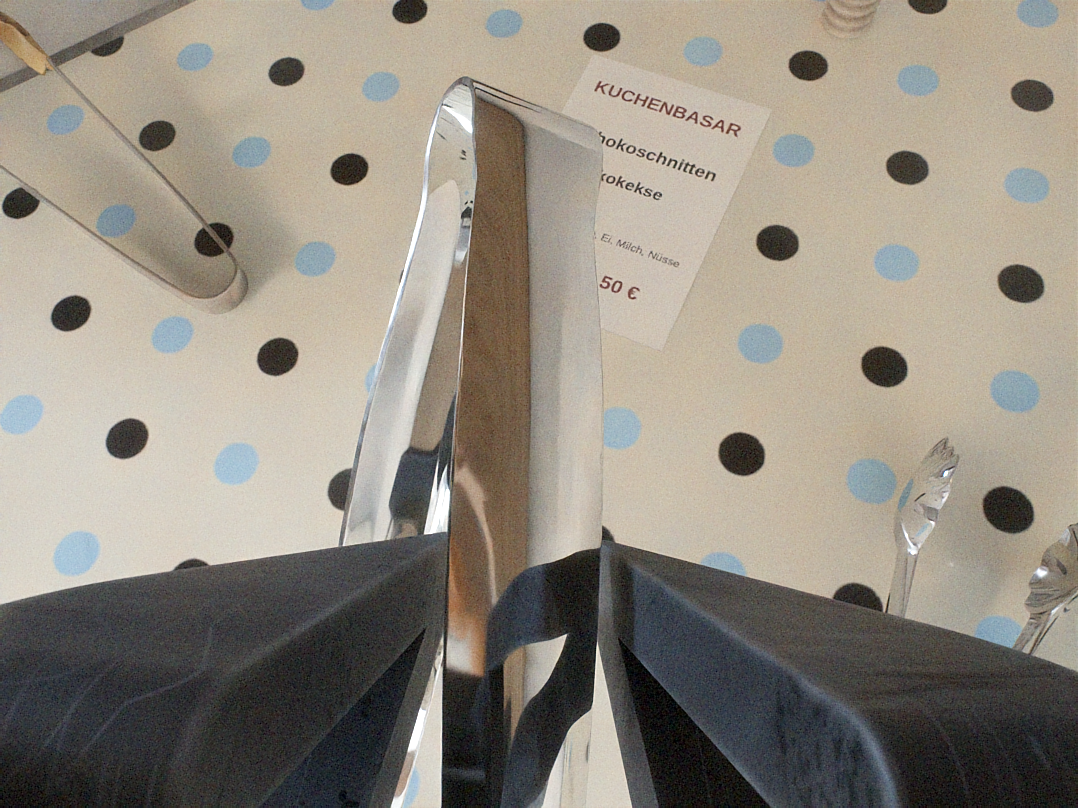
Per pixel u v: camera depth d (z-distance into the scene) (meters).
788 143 0.335
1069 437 0.285
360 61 0.365
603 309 0.313
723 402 0.298
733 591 0.081
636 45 0.358
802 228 0.321
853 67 0.346
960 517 0.278
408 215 0.335
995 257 0.311
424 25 0.370
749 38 0.356
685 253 0.319
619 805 0.254
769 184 0.329
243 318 0.323
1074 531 0.261
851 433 0.291
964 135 0.331
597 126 0.343
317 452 0.301
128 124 0.361
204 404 0.311
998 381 0.294
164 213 0.343
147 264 0.335
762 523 0.281
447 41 0.366
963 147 0.329
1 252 0.342
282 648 0.053
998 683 0.053
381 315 0.320
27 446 0.310
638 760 0.091
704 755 0.089
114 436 0.309
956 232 0.316
